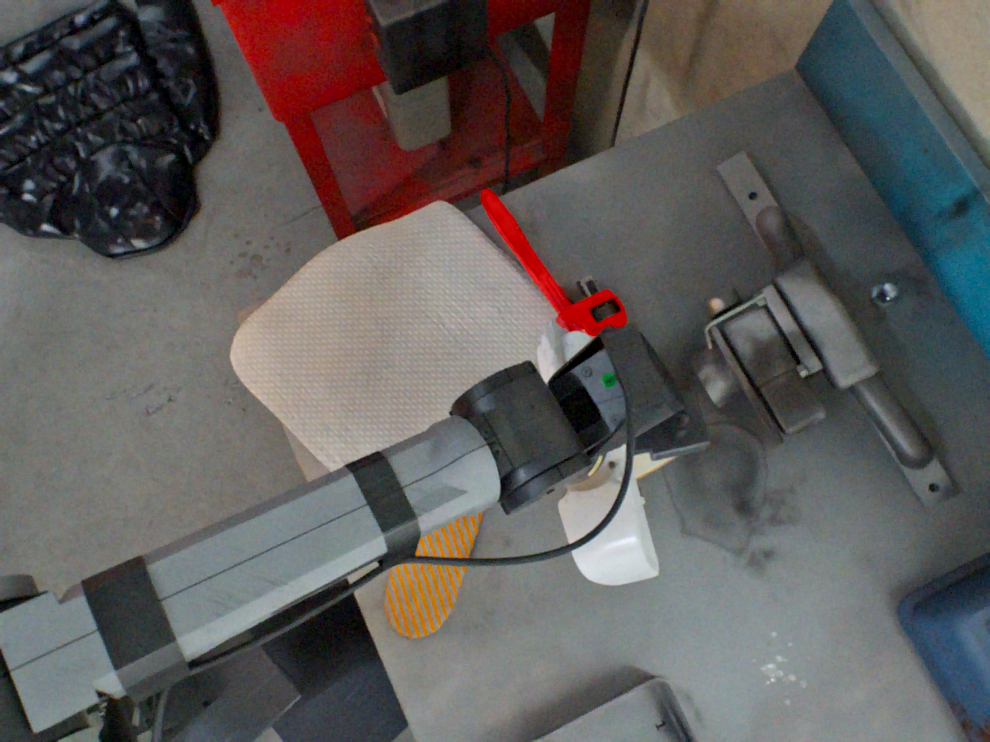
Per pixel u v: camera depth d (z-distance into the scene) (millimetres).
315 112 1579
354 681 1497
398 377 781
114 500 1590
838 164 845
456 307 800
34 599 310
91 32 1792
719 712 707
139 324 1684
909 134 756
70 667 305
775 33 942
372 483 380
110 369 1659
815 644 722
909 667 718
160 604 324
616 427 459
